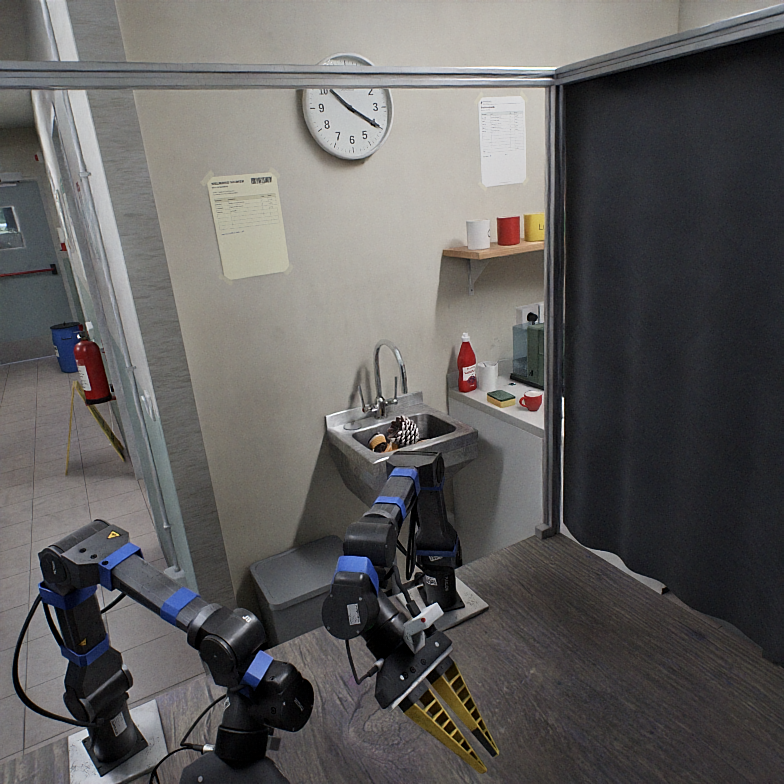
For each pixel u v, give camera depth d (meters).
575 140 1.218
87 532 0.833
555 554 1.424
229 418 1.945
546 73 1.145
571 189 1.259
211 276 1.806
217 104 1.695
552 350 1.338
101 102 1.310
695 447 1.129
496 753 0.713
